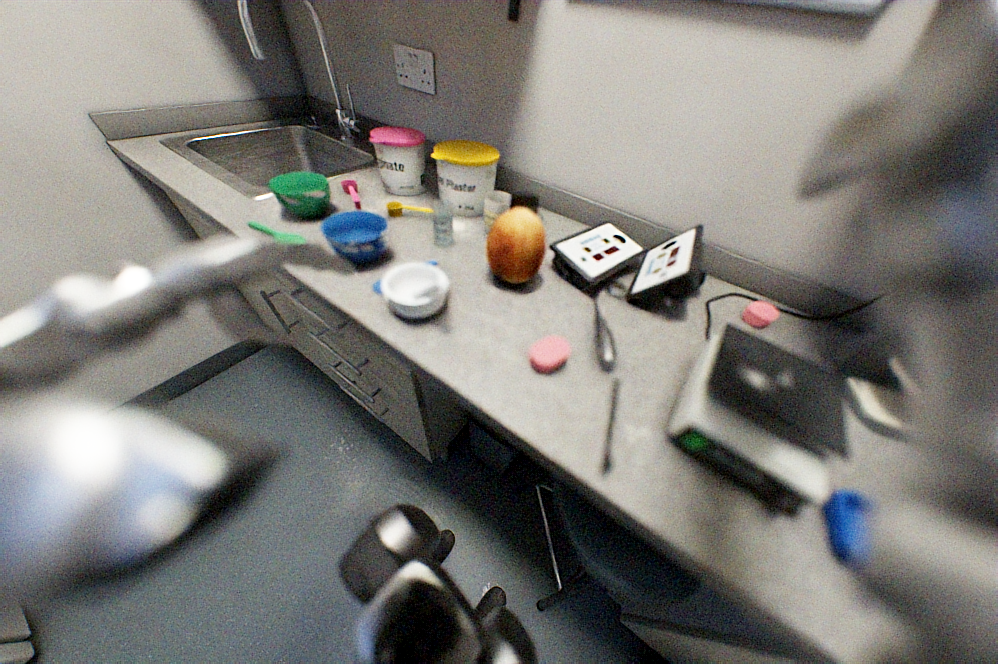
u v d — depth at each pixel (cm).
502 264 50.0
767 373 36.2
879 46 39.1
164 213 94.6
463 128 80.9
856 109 15.0
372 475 111.9
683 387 44.0
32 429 10.1
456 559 97.7
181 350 117.0
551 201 77.5
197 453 11.4
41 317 19.8
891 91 13.5
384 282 44.9
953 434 9.8
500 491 113.0
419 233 64.7
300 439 117.8
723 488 34.6
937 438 10.2
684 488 34.1
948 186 8.9
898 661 10.1
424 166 75.0
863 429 42.4
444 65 73.7
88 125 75.7
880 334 14.9
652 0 48.1
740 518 32.6
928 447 10.6
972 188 8.6
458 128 81.8
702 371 39.1
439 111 82.0
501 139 76.5
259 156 98.8
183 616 82.7
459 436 115.4
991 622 9.1
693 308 57.3
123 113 78.5
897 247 11.2
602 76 57.4
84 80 72.3
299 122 104.9
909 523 11.0
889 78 40.1
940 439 10.2
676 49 49.7
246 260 26.8
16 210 73.4
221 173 72.9
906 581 10.6
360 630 32.8
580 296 55.9
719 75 48.7
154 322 23.9
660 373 45.3
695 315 55.9
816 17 40.5
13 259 76.4
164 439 11.3
